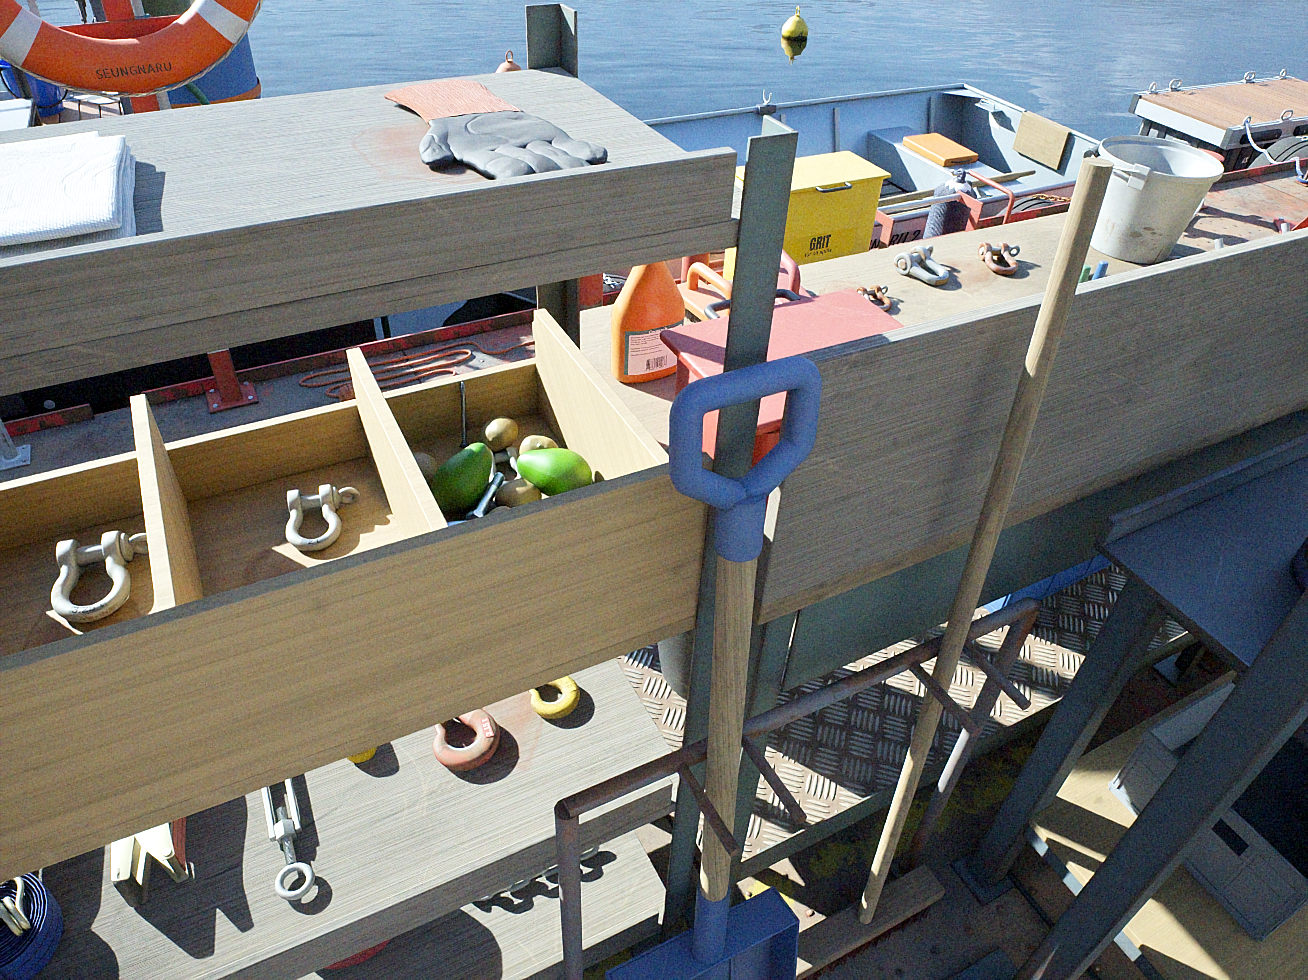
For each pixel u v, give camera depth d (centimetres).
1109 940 124.0
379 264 53.4
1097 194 72.4
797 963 139.3
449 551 70.0
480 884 103.6
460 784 115.0
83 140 65.7
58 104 456.5
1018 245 169.4
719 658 84.5
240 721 70.3
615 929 131.9
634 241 61.0
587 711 124.6
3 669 57.7
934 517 101.0
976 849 165.6
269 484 103.6
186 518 95.3
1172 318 100.0
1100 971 149.8
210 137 72.8
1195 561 109.4
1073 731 129.2
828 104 551.1
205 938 98.3
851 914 145.6
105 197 57.5
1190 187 154.1
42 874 102.6
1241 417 125.8
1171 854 105.1
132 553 91.9
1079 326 91.9
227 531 97.3
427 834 109.5
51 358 47.7
